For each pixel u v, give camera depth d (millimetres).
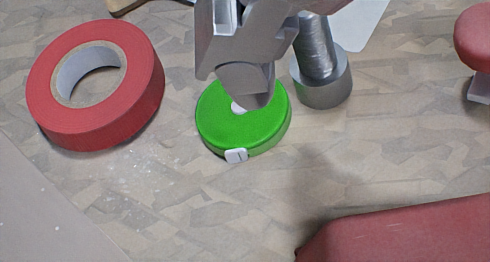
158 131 447
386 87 428
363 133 417
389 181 399
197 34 271
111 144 445
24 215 394
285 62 452
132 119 440
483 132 401
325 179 407
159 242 410
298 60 413
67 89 470
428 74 427
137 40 458
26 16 521
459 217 335
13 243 386
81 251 375
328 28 396
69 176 444
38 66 466
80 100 472
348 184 403
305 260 359
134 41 459
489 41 370
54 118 442
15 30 517
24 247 384
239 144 417
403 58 436
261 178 416
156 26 489
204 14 259
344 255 336
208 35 251
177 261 402
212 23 245
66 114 442
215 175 423
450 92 418
